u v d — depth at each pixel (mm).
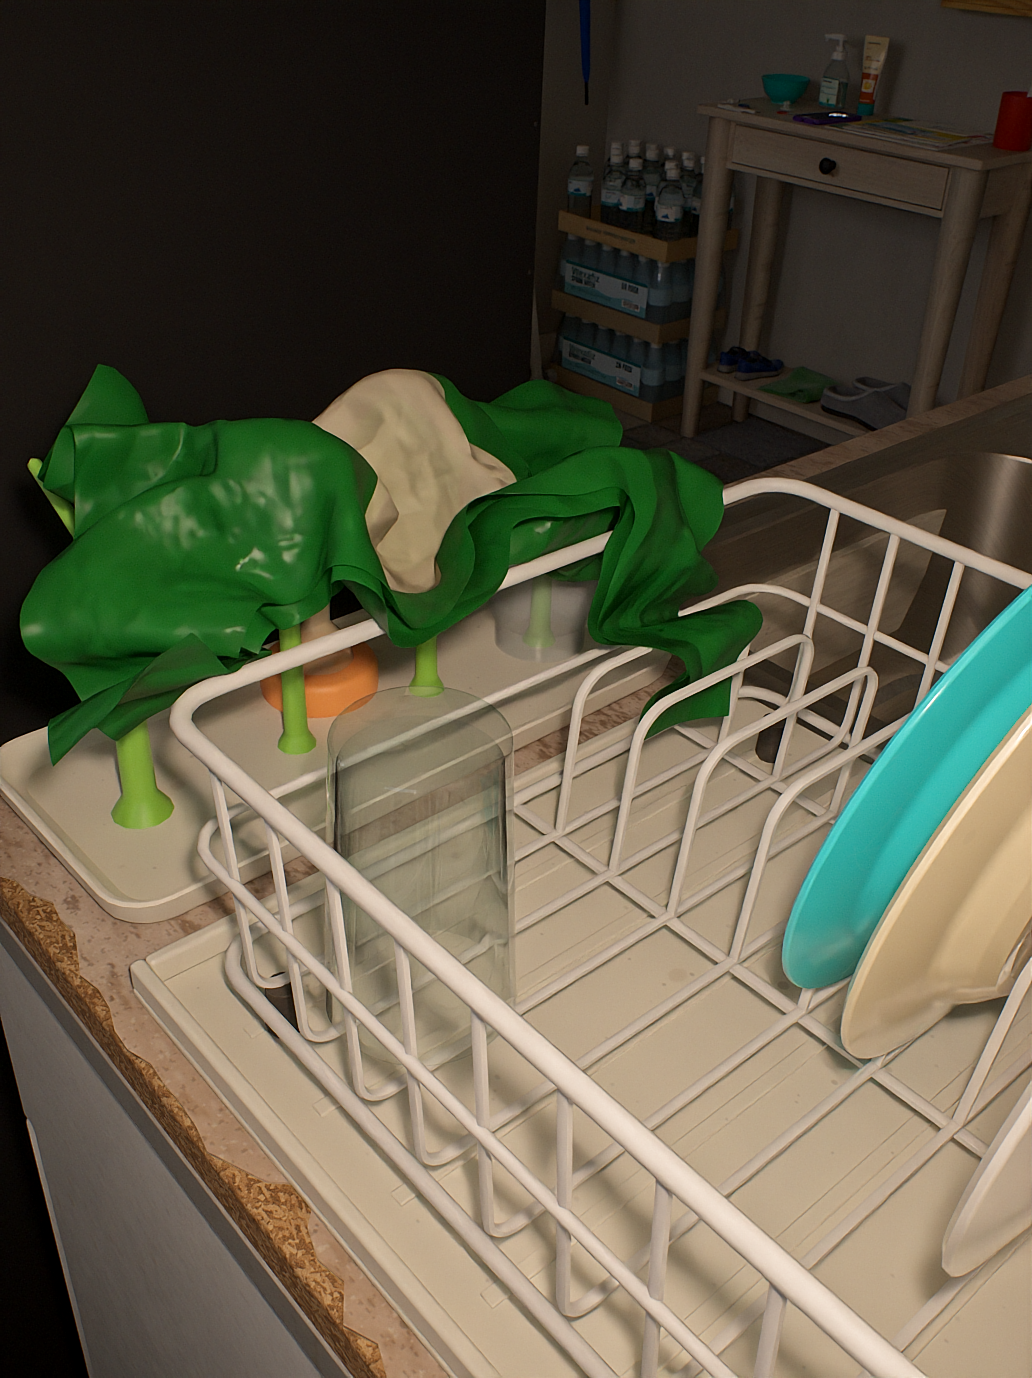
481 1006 296
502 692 497
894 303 3136
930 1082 440
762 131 2929
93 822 538
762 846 422
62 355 735
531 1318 364
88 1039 475
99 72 694
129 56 705
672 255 3265
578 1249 382
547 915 503
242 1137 416
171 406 813
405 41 871
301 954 375
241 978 435
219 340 827
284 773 572
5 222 679
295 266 859
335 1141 411
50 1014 517
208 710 611
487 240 1018
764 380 3265
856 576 897
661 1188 266
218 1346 487
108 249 736
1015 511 937
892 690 979
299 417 912
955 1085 438
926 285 3057
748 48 3210
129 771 528
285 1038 416
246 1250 408
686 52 3353
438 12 888
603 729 619
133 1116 462
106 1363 694
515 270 1062
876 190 2763
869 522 531
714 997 470
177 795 556
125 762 525
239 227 809
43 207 694
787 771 549
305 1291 379
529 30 973
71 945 486
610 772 583
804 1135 420
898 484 898
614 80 3562
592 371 3589
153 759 577
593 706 621
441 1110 423
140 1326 589
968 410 1009
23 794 550
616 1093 431
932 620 984
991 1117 429
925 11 2843
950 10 2800
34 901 506
